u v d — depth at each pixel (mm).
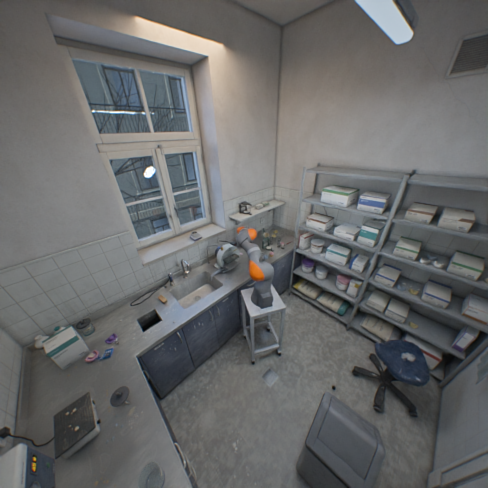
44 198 1268
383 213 1805
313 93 2085
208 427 1742
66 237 1418
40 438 1055
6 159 1107
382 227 1910
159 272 2059
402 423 1715
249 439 1663
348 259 2379
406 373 1579
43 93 1117
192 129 2079
